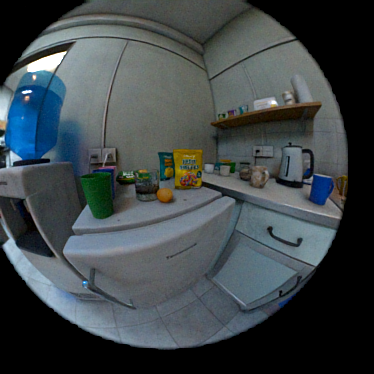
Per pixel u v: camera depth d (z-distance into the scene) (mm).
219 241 248
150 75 521
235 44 301
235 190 301
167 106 621
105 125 453
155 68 526
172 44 537
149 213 200
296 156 174
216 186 388
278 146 366
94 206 145
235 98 618
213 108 873
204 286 301
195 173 357
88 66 289
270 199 174
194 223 166
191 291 279
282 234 104
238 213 299
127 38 320
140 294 116
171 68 588
